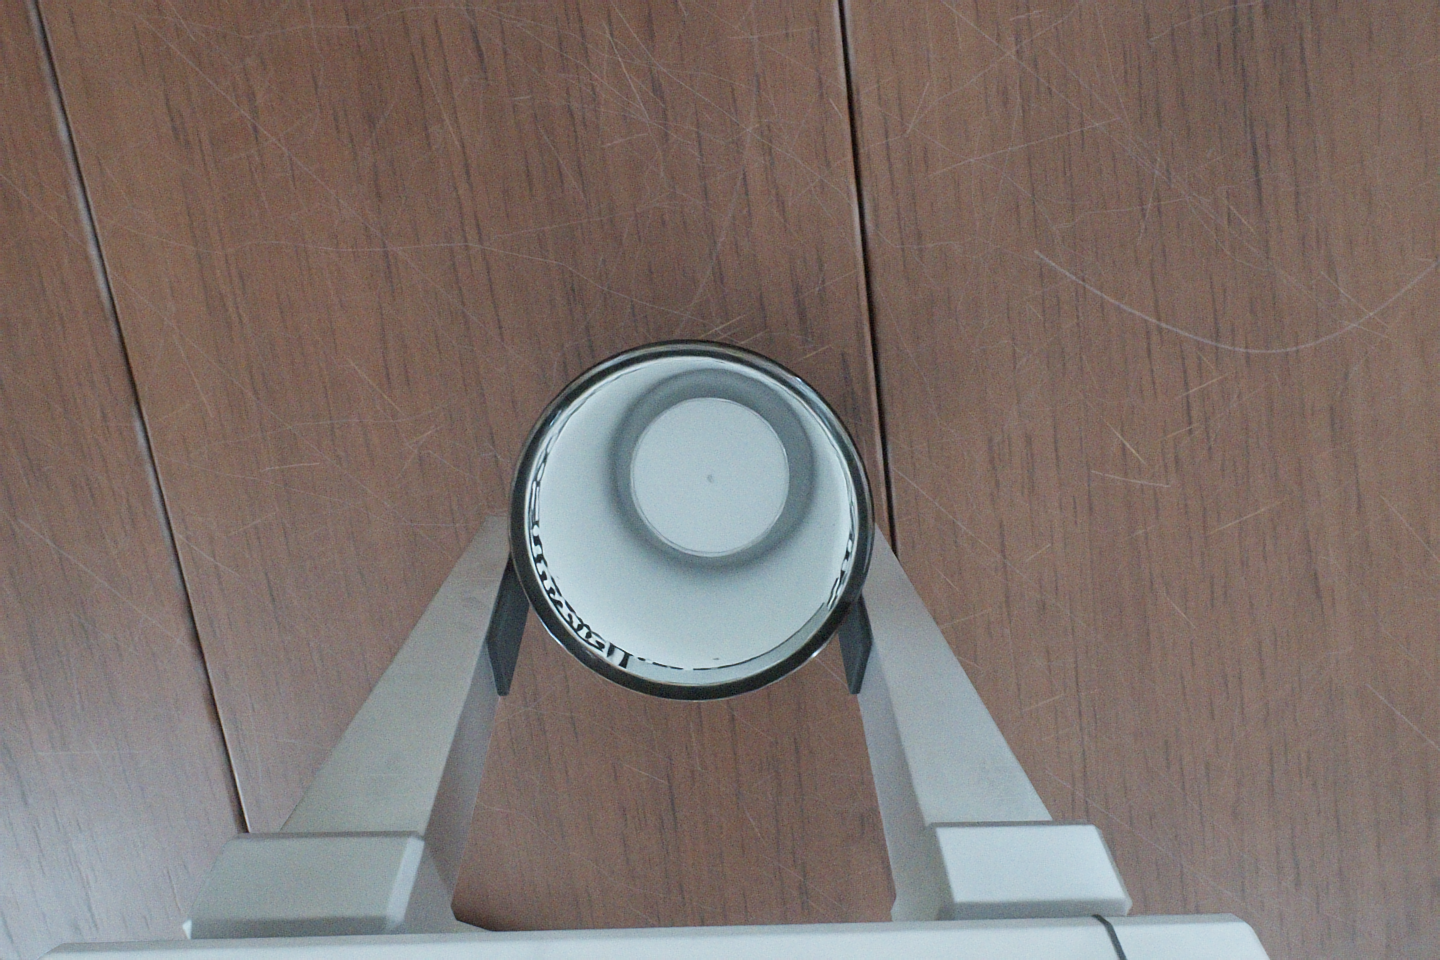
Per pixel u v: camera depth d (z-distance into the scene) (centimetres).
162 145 20.1
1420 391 19.9
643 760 22.5
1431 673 21.2
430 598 21.9
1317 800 21.9
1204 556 20.9
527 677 22.2
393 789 10.0
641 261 20.1
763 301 20.2
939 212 19.7
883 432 20.9
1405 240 19.3
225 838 23.5
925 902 9.5
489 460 21.2
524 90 19.5
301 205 20.2
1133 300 19.8
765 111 19.4
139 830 23.5
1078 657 21.5
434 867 9.7
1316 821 22.0
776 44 19.1
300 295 20.6
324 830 9.5
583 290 20.3
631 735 22.4
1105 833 22.3
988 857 9.4
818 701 22.0
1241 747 21.8
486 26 19.3
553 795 22.8
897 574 14.1
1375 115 18.9
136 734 23.0
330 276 20.5
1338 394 20.0
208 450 21.4
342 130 19.9
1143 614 21.2
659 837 22.9
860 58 19.1
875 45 19.1
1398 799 21.8
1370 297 19.6
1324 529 20.6
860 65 19.1
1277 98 18.9
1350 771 21.8
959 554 21.1
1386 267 19.5
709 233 20.0
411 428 21.1
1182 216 19.4
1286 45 18.7
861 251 19.9
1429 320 19.6
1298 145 19.1
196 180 20.2
